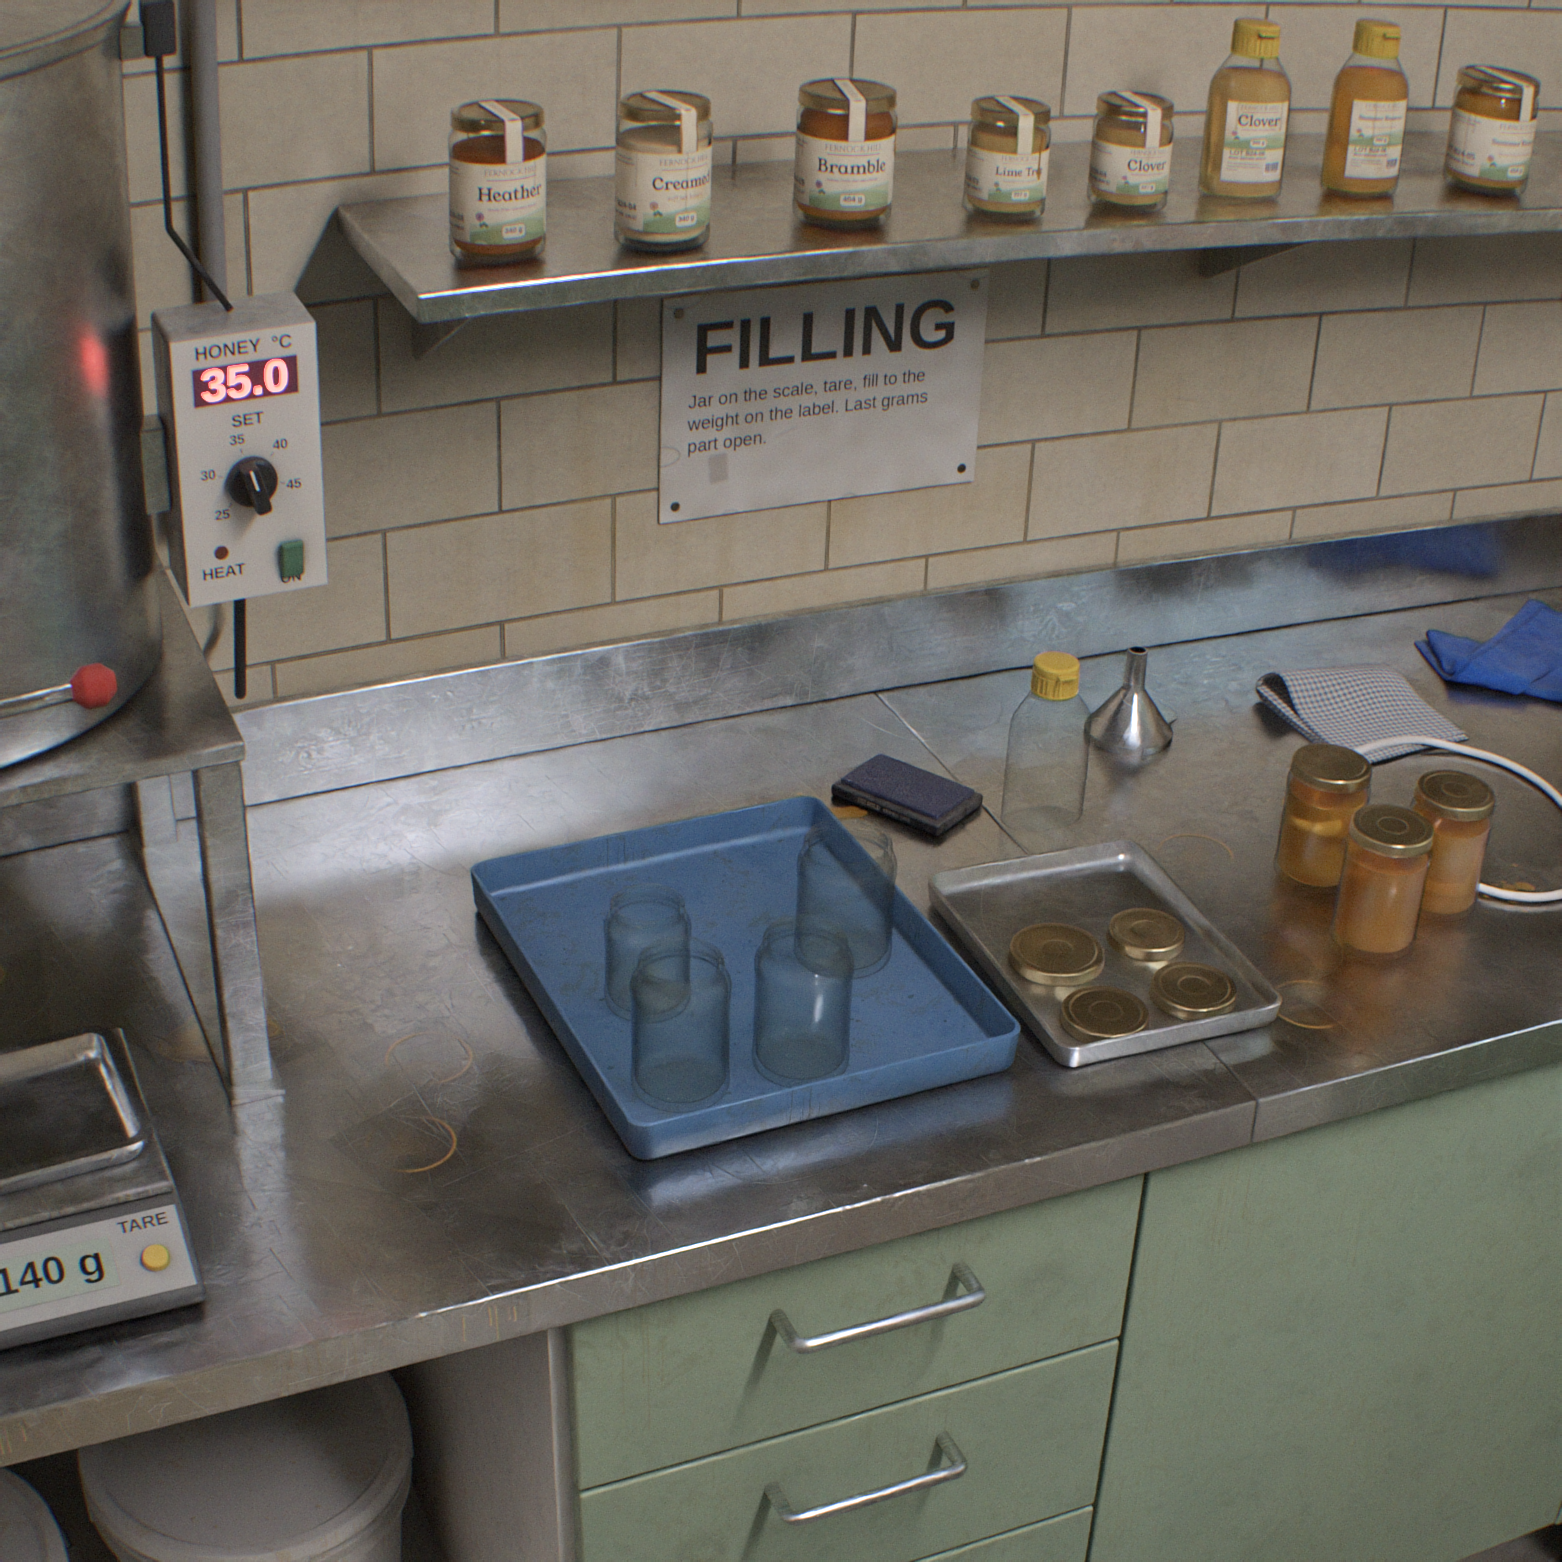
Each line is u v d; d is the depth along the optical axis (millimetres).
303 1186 1621
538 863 1917
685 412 2001
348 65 1712
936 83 1929
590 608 2073
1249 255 2059
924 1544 1902
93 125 1359
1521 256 2286
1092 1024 1799
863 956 1872
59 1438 1453
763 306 1976
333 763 2026
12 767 1508
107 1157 1531
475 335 1885
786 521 2109
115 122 1394
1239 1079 1781
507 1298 1551
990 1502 1908
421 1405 2153
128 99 1652
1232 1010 1840
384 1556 2033
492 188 1619
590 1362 1635
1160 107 1795
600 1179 1647
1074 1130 1720
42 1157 1541
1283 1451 2046
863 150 1718
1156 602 2313
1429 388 2330
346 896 1910
